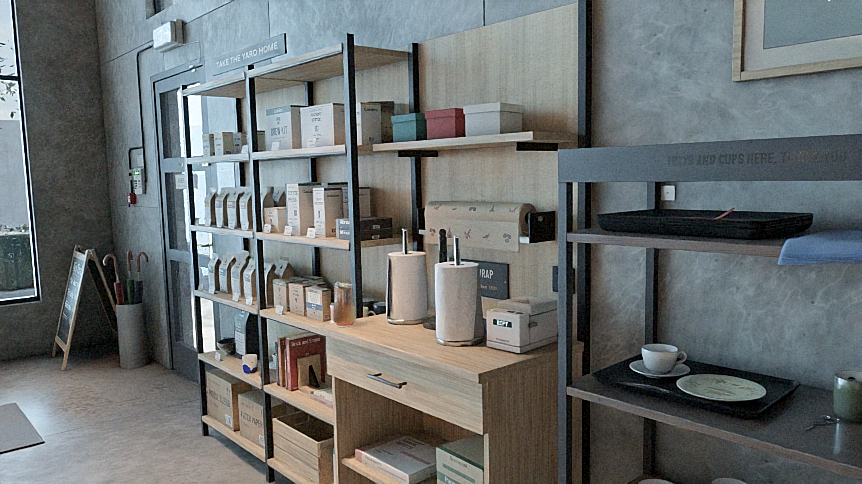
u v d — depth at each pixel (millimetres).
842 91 1492
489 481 1819
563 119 2074
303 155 2645
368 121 2508
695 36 1737
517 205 2110
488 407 1795
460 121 2206
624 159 1450
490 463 1816
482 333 2084
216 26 3923
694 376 1620
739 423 1372
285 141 2859
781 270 1626
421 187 2624
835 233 1322
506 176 2276
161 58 4641
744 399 1455
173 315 4956
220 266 3550
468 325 2031
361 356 2203
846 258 1117
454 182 2477
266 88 3363
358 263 2452
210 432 3807
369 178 2883
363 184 2921
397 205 2751
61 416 4123
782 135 1597
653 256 1856
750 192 1666
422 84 2564
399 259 2322
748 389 1535
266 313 3013
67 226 5689
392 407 2570
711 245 1324
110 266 5937
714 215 1665
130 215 5488
